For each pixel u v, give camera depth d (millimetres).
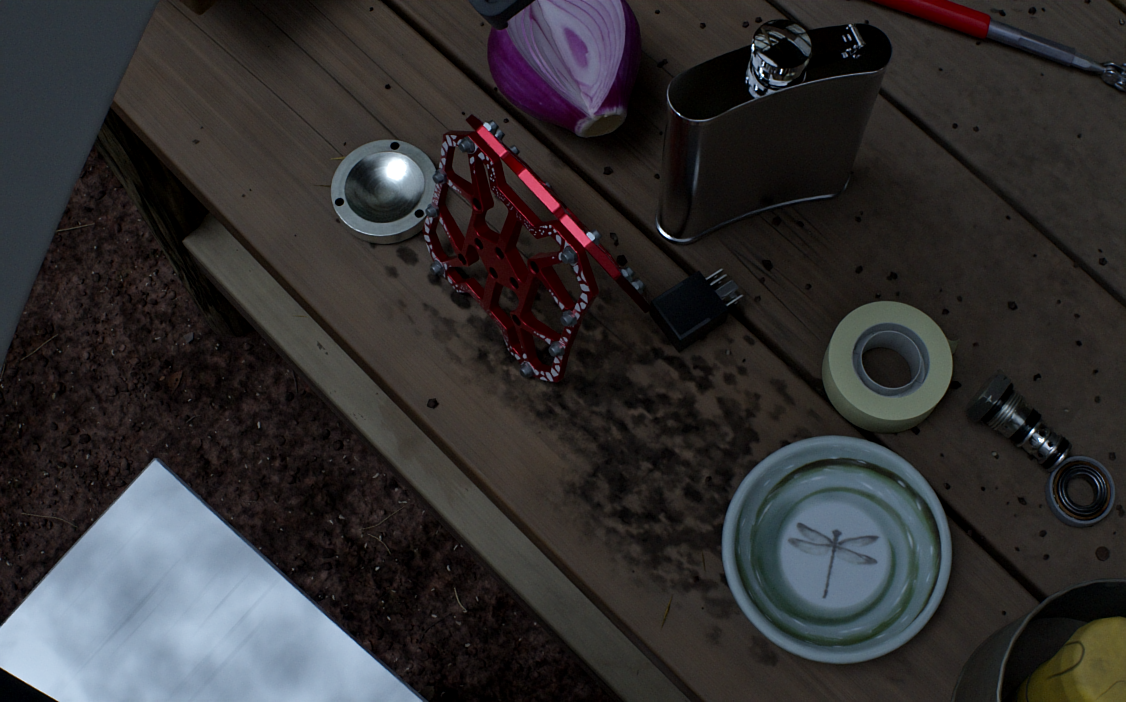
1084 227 650
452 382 630
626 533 605
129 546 610
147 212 1208
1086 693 447
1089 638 452
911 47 685
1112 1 699
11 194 177
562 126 636
